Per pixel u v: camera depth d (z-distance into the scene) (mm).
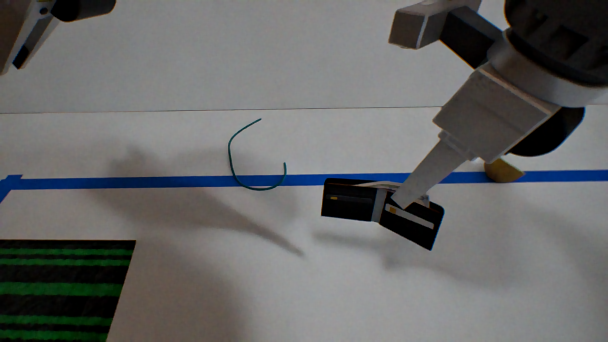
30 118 808
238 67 730
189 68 737
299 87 755
